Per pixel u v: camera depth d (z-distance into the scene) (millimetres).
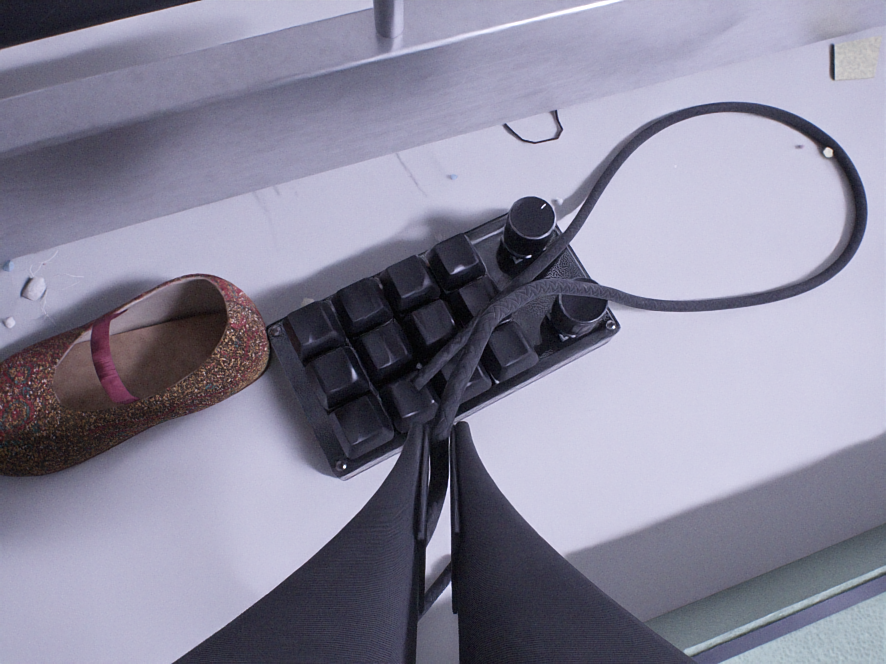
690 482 244
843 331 264
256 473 237
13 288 253
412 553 109
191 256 260
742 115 292
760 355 260
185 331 248
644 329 260
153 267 258
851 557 213
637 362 256
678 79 296
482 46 229
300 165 260
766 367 258
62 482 233
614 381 254
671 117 284
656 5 239
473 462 135
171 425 241
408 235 267
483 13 225
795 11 272
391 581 98
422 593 116
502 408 248
